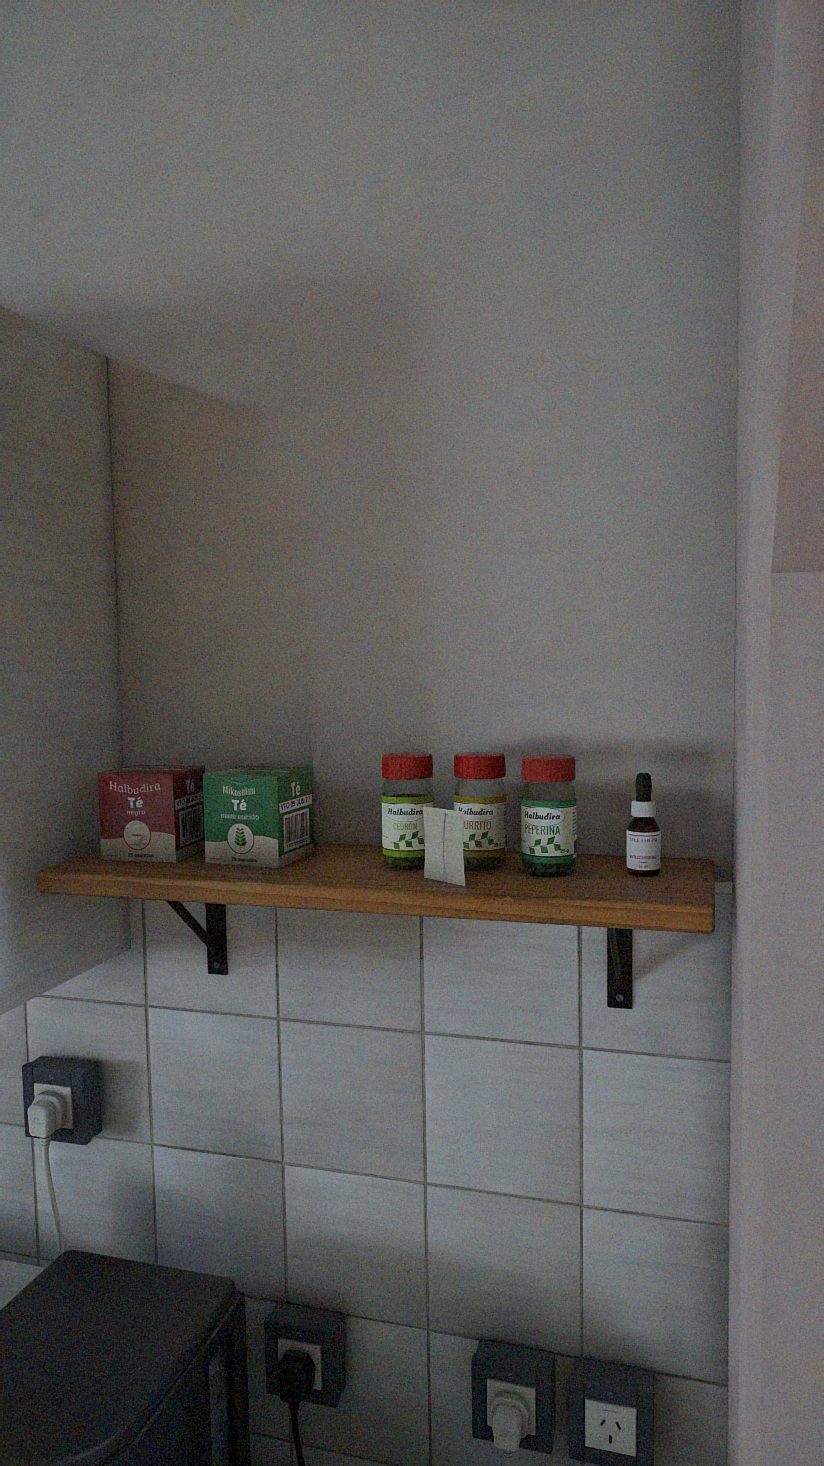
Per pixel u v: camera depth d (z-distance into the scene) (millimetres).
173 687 987
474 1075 928
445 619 901
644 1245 894
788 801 546
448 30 857
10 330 841
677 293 822
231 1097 1005
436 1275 956
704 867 814
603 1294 909
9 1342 808
